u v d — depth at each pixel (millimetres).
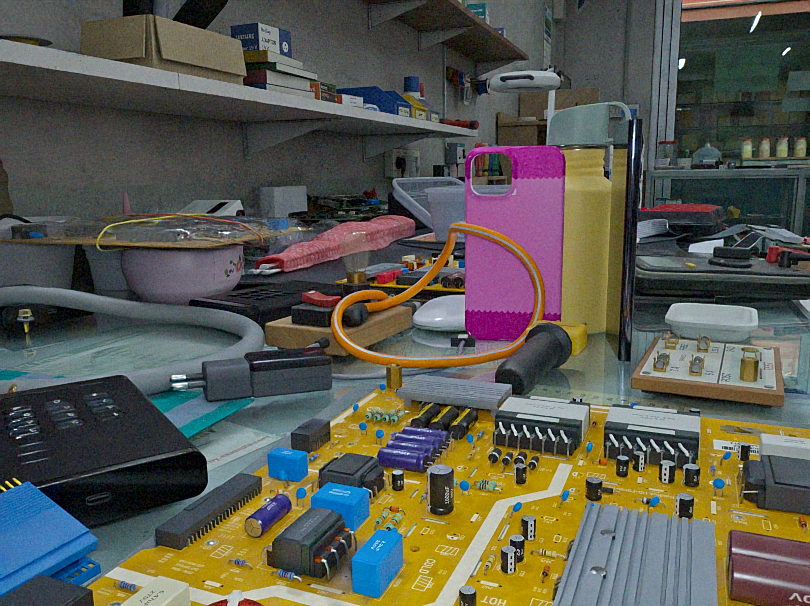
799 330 609
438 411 344
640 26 5107
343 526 230
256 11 1441
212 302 613
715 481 264
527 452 307
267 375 406
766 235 1073
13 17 917
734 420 351
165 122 1202
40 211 972
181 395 417
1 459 273
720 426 333
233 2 1365
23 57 650
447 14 2096
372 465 273
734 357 444
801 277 683
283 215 1468
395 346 573
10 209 866
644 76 5158
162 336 620
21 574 203
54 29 978
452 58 2711
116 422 313
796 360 515
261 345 501
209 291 730
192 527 236
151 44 871
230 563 223
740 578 194
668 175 3756
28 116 946
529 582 210
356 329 501
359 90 1639
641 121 447
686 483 271
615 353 492
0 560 205
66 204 1014
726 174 3654
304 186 1571
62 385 369
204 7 944
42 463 269
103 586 211
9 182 924
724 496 263
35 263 747
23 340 615
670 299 696
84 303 621
